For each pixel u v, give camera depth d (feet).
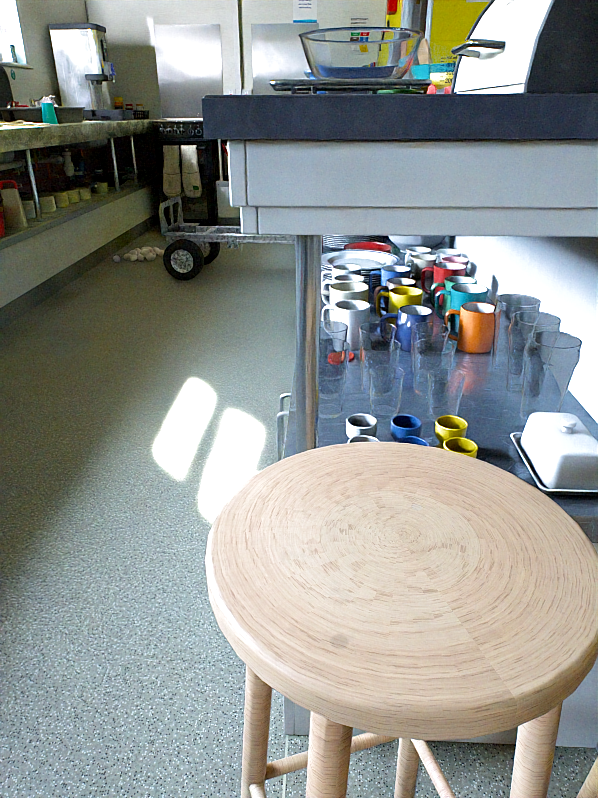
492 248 5.537
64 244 11.977
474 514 1.630
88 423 6.770
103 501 5.421
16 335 9.419
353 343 4.344
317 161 1.901
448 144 1.860
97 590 4.418
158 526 5.094
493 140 1.851
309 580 1.404
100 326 9.799
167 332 9.527
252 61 17.408
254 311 10.504
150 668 3.800
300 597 1.355
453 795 2.303
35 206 10.954
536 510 1.646
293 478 1.792
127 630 4.078
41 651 3.921
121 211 15.299
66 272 12.072
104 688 3.669
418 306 4.404
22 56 13.612
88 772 3.205
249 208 2.005
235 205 1.976
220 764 3.242
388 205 1.952
